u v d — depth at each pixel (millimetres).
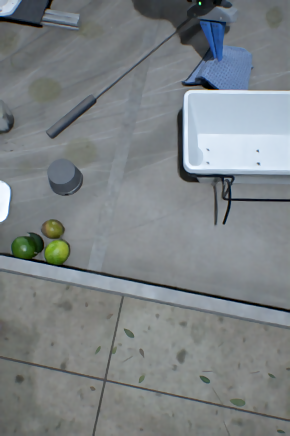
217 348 1416
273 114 789
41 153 880
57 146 885
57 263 770
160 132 891
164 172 861
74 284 772
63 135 893
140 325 1445
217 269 795
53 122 903
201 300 709
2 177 864
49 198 847
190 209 835
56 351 1423
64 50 963
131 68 928
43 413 1362
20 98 924
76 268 801
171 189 849
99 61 951
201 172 702
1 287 1495
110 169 865
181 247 810
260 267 795
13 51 964
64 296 1481
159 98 918
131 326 1444
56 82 935
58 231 789
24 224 831
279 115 791
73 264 803
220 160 836
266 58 946
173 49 958
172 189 849
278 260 799
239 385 1378
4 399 1378
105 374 1398
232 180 738
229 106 770
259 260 799
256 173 700
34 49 965
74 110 885
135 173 862
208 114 794
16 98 924
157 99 917
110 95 922
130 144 883
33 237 780
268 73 933
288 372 1388
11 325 1453
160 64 946
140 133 891
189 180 854
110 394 1377
